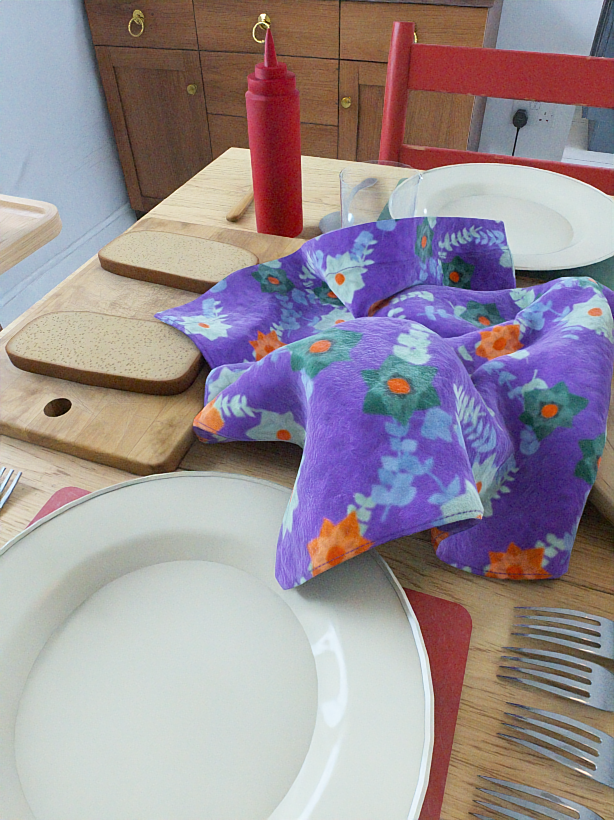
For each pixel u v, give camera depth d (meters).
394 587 0.317
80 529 0.353
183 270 0.556
